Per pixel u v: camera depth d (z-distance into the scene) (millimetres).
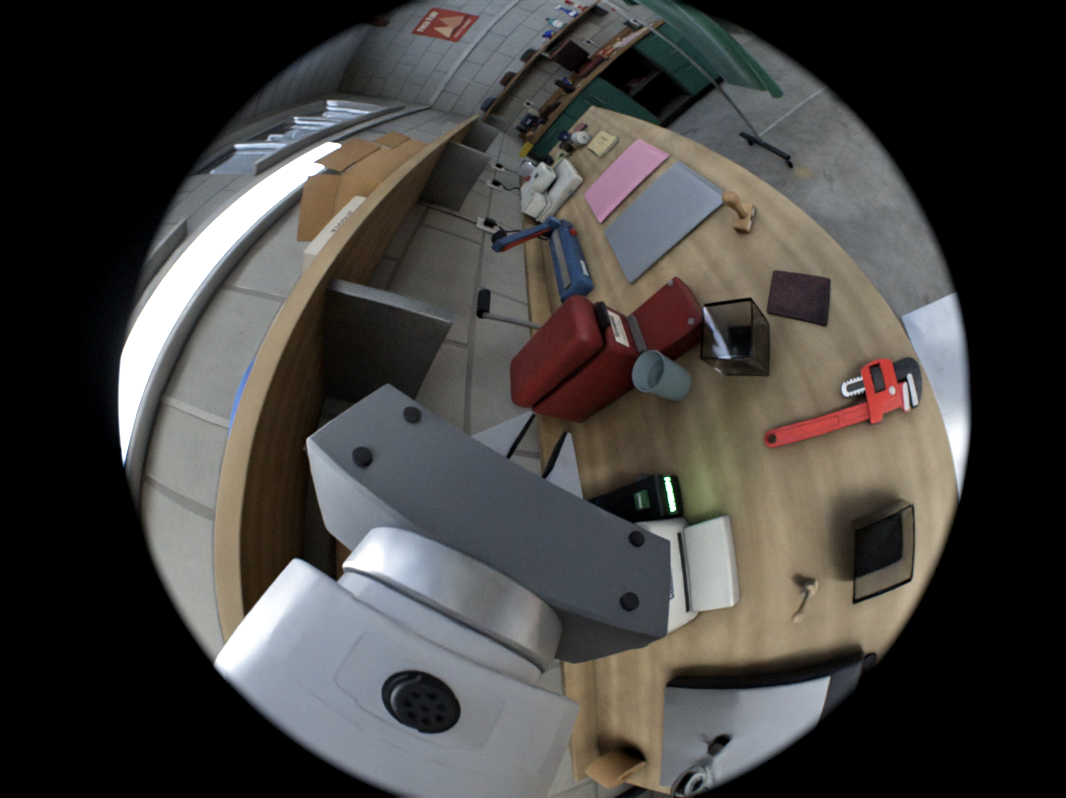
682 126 1596
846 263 212
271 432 172
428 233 771
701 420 412
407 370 395
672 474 434
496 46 1190
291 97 609
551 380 496
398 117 1229
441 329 337
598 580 74
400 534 62
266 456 162
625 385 529
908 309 412
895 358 155
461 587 53
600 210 735
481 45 1149
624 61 1362
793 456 275
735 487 338
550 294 899
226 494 103
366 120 993
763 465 310
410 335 337
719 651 253
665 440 461
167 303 167
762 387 333
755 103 894
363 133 897
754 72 402
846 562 164
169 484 147
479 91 1707
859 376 205
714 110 1263
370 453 72
